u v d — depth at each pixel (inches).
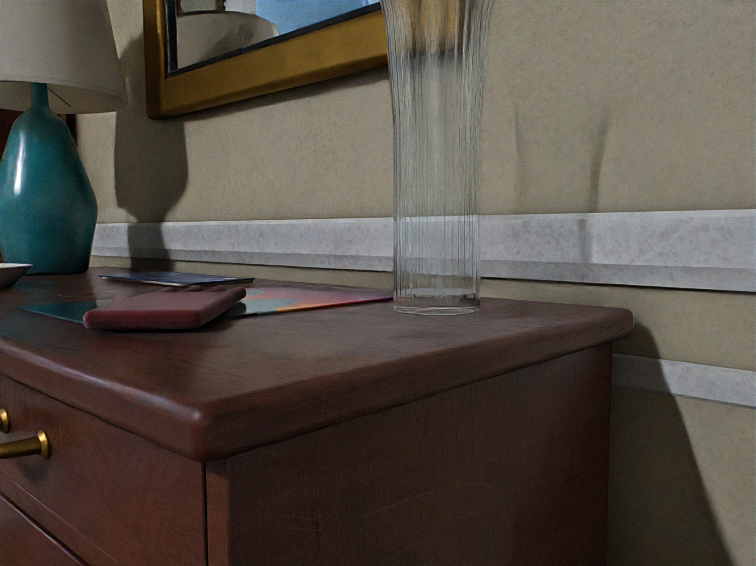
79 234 43.21
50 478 18.35
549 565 21.66
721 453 23.03
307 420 12.35
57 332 18.64
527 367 19.84
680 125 23.22
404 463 15.79
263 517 12.72
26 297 28.54
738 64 21.83
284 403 11.95
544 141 26.91
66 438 17.33
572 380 22.10
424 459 16.36
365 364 14.01
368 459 14.84
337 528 14.23
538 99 26.97
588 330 20.99
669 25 23.25
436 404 16.59
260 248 40.04
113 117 53.48
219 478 12.22
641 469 25.05
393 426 15.41
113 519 15.62
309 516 13.61
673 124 23.38
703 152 22.76
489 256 28.55
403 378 14.35
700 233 22.43
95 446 16.06
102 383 13.21
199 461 10.96
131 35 50.43
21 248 41.62
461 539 17.78
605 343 22.38
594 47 25.19
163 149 48.29
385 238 32.76
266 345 16.38
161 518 13.93
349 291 29.55
